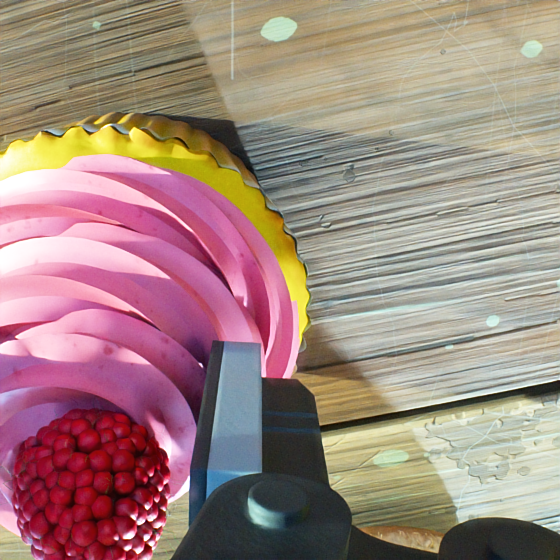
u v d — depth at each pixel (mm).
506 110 131
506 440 174
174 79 128
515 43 125
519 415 170
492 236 145
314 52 126
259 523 55
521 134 134
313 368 162
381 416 176
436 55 126
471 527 56
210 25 123
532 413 170
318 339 158
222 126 133
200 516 55
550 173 138
